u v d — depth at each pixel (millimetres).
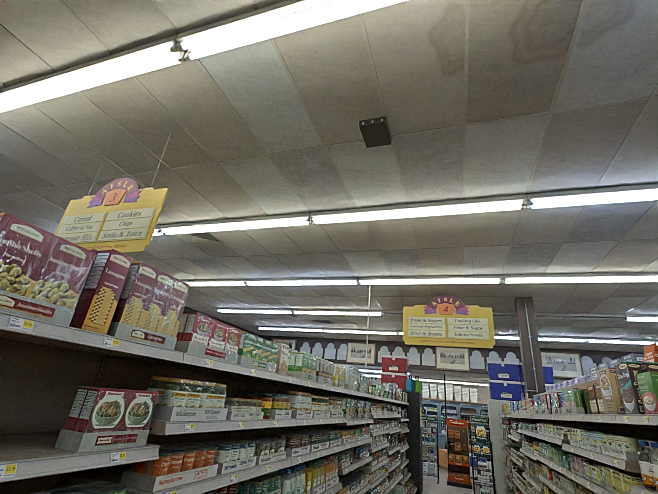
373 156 3319
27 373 1244
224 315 11226
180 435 1909
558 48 2190
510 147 3028
